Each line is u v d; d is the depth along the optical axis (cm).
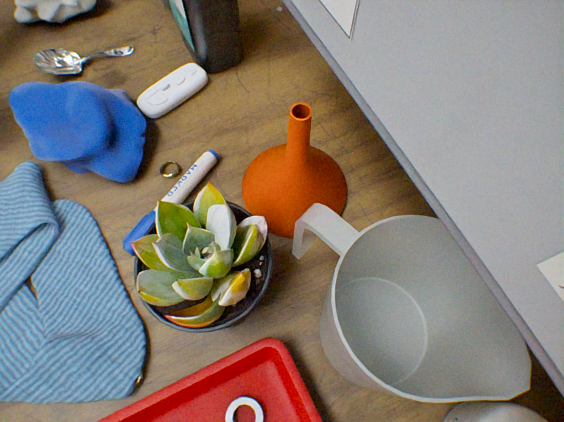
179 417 31.8
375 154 43.2
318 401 32.7
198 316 25.6
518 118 9.0
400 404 32.7
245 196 39.6
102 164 39.2
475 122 10.3
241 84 47.1
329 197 38.0
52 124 38.8
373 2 12.1
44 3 48.2
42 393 30.9
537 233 9.9
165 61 48.6
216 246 26.9
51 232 37.7
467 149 11.0
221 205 25.8
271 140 43.8
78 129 39.1
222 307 26.9
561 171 8.5
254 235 26.2
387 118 14.2
